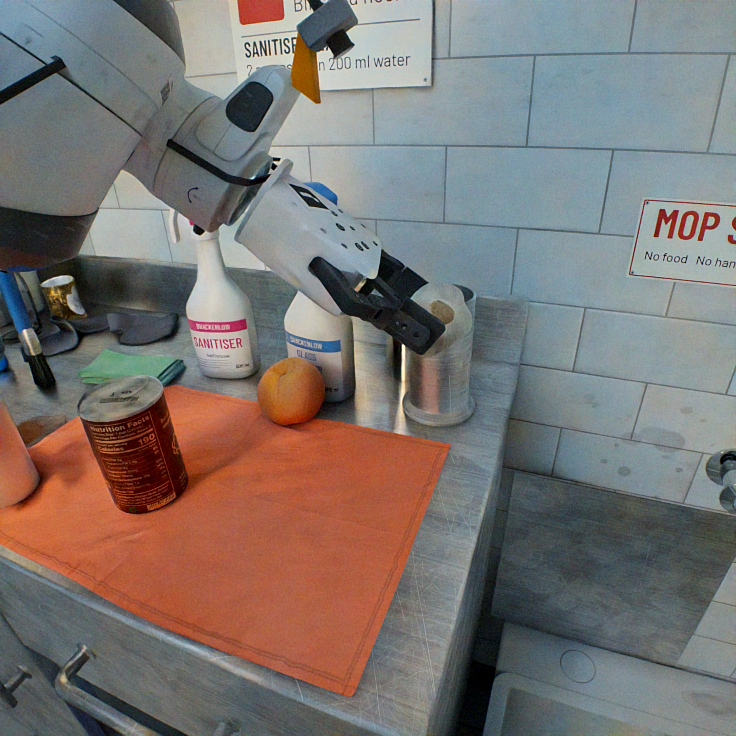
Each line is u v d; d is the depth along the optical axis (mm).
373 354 740
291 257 342
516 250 646
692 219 545
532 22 520
